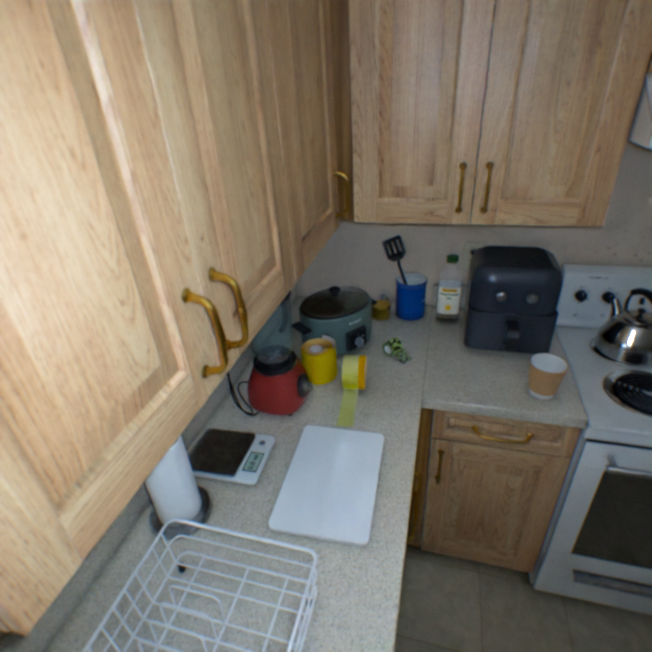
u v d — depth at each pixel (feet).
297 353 5.134
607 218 4.869
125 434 1.590
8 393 1.146
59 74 1.194
